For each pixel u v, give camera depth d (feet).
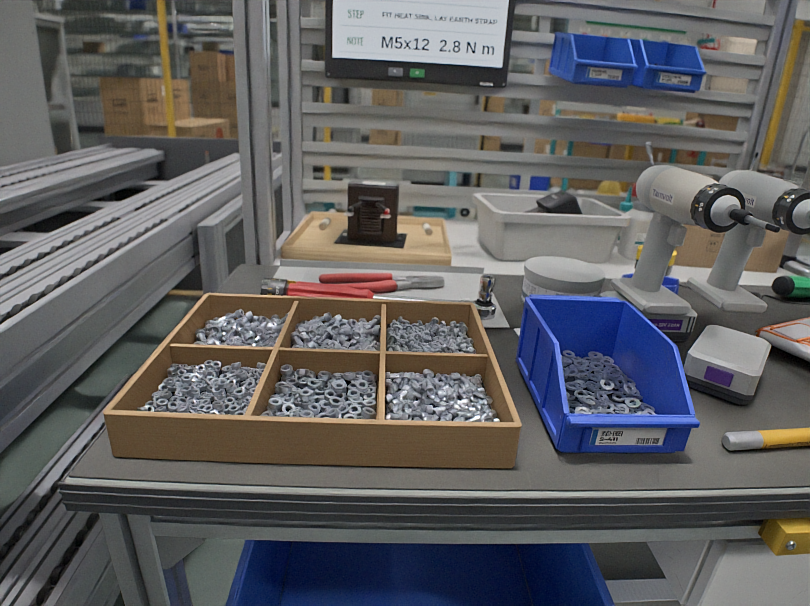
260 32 2.162
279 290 1.991
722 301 1.939
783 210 1.650
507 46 3.008
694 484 1.219
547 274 2.112
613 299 1.679
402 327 1.840
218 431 1.174
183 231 3.652
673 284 2.421
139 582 1.353
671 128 3.335
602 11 3.071
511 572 2.610
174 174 7.674
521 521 1.199
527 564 2.576
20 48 6.032
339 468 1.218
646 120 13.307
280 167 6.653
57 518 2.796
